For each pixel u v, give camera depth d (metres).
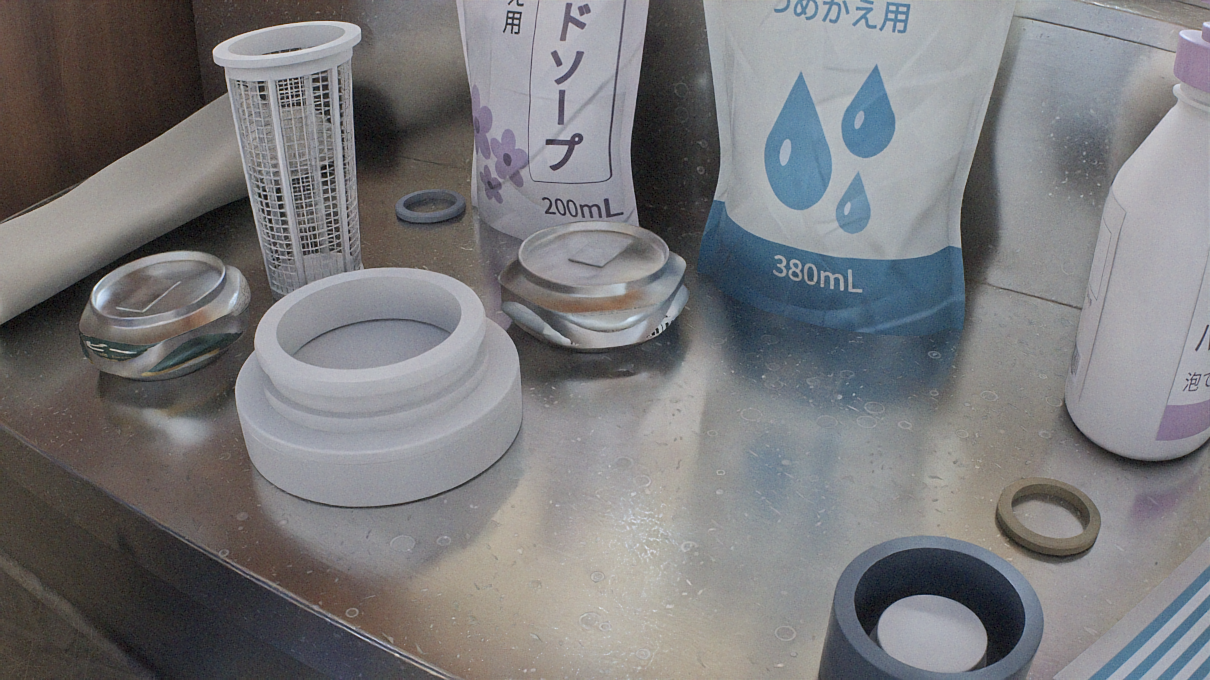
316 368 0.303
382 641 0.261
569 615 0.269
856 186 0.354
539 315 0.374
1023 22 0.367
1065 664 0.244
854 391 0.359
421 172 0.546
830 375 0.368
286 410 0.310
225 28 0.593
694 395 0.359
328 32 0.395
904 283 0.378
